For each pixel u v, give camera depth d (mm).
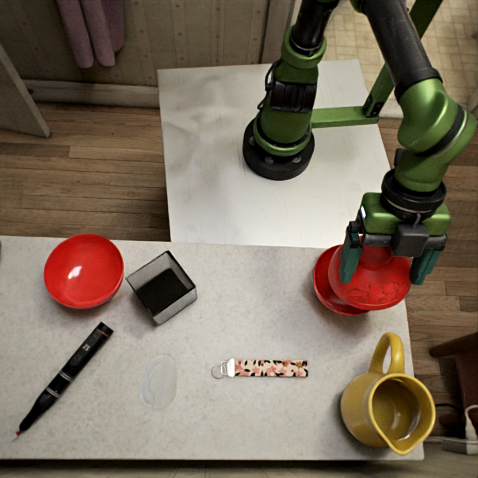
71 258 707
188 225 965
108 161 1717
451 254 1683
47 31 1476
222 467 691
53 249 742
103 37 1323
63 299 668
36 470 633
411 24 457
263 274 754
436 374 1510
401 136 445
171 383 675
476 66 2051
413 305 1596
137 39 1504
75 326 698
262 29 1459
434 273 1648
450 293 1624
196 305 725
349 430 624
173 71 1119
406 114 444
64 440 637
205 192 999
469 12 2180
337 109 1003
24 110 1569
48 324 696
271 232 975
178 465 710
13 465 686
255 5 1373
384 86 906
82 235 686
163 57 1579
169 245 760
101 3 1259
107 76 1672
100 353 686
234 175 1021
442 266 1662
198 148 1040
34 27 1461
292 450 656
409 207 466
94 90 1728
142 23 1442
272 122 898
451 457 893
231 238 962
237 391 681
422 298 1608
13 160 1687
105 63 1396
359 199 1023
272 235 972
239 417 667
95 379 671
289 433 664
